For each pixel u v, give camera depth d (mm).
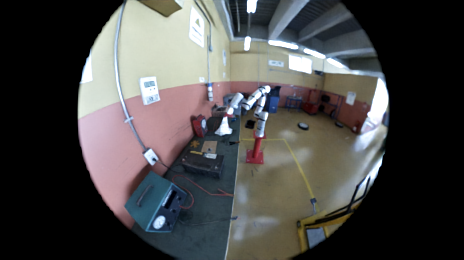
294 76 3693
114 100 170
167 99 608
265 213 577
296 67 3512
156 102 490
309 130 2218
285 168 1208
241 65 3902
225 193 419
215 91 1986
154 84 418
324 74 3155
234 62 3874
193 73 987
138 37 195
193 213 262
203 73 1278
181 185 432
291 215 446
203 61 1213
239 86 4373
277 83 4024
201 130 971
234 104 982
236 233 366
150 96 420
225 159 723
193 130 1072
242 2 1389
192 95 1025
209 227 196
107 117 131
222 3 987
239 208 688
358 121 1189
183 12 437
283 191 820
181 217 215
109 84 126
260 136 1271
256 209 652
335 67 2681
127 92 247
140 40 220
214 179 526
